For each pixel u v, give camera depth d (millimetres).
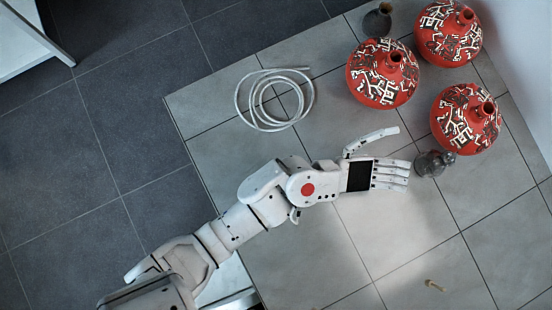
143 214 1874
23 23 1458
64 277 1821
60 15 1990
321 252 1131
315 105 1185
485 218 1157
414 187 1163
